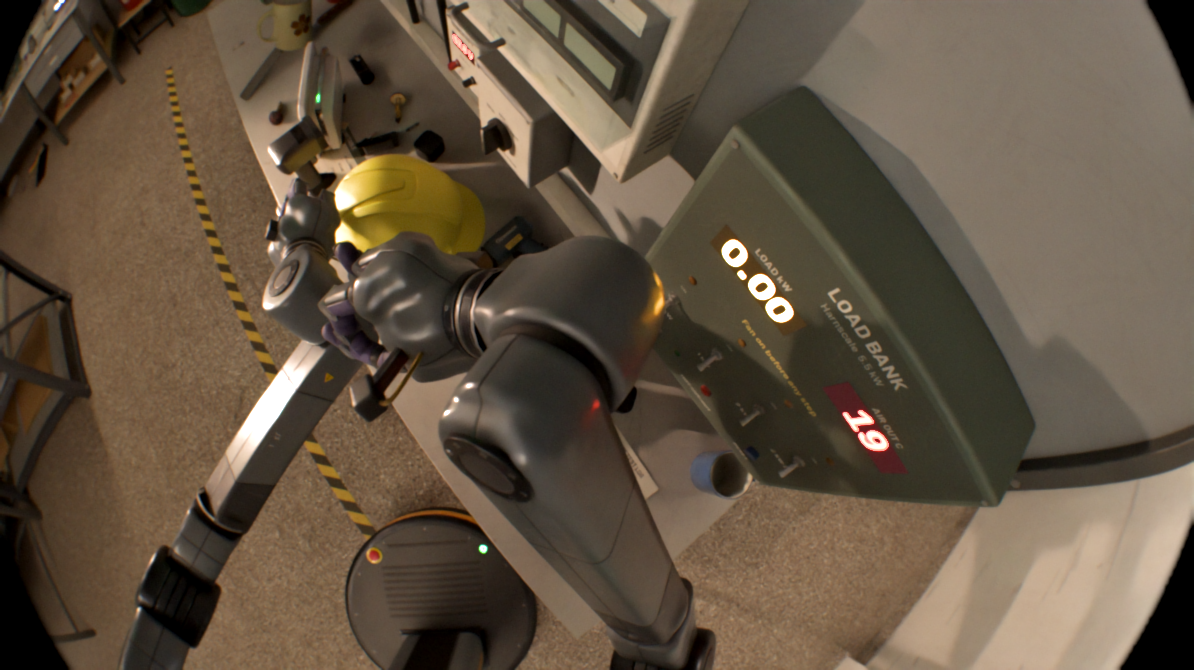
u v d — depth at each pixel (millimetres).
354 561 1161
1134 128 108
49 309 1170
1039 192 194
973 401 257
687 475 789
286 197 582
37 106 1014
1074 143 155
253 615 1230
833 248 271
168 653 269
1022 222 215
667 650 346
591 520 216
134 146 1597
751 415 477
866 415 331
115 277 1433
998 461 249
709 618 1500
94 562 1052
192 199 1595
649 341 248
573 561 249
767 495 1656
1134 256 141
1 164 1030
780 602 1548
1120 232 147
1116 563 676
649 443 794
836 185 281
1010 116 187
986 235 246
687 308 488
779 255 318
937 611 1388
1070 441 235
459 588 1189
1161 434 137
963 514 1740
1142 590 403
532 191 886
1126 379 170
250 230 1611
